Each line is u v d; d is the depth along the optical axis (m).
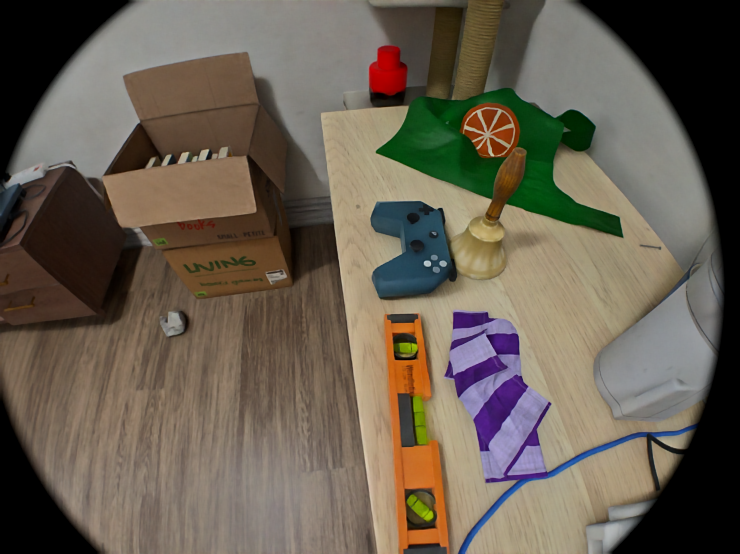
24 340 1.192
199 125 0.997
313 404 1.039
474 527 0.250
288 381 1.086
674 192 0.422
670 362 0.226
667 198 0.438
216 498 0.881
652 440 0.258
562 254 0.422
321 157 1.254
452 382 0.328
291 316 1.232
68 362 1.136
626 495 0.253
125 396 1.060
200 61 0.850
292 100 1.054
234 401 1.050
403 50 0.958
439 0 0.618
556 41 0.605
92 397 1.056
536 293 0.388
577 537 0.239
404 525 0.243
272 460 0.943
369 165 0.547
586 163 0.546
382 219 0.431
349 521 0.845
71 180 1.008
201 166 0.790
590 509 0.251
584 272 0.404
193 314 1.250
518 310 0.375
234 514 0.857
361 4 0.836
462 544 0.243
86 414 1.020
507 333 0.323
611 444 0.278
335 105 1.088
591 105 0.560
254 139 0.849
